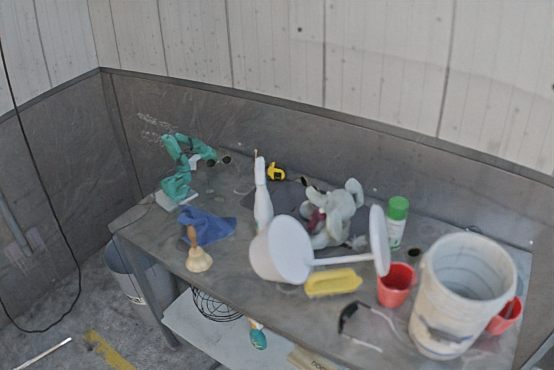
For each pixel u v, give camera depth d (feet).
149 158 7.144
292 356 4.802
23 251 5.837
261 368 4.782
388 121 3.906
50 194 6.456
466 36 2.924
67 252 7.167
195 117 5.680
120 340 6.063
